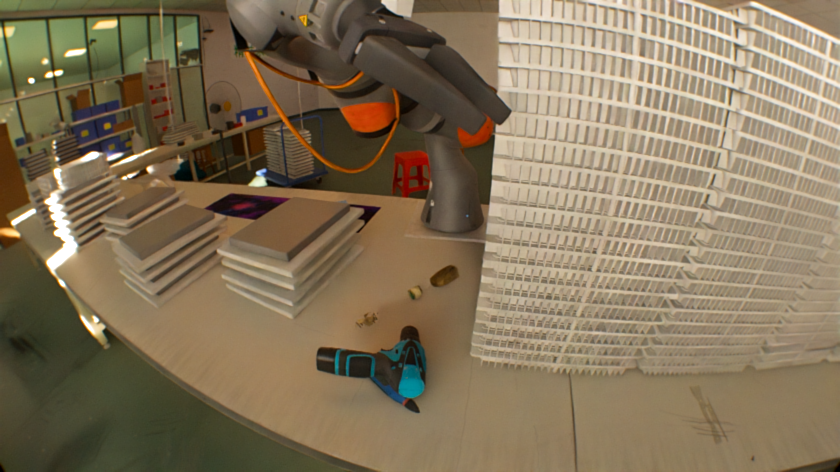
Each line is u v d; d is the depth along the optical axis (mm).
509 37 328
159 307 687
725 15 219
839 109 184
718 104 275
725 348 428
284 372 561
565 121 356
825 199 243
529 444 423
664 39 268
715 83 273
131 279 704
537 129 370
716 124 295
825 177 235
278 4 249
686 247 373
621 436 401
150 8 4120
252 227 781
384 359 525
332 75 447
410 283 848
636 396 469
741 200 316
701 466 295
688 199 358
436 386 549
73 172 869
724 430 336
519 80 364
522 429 452
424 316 731
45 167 1624
